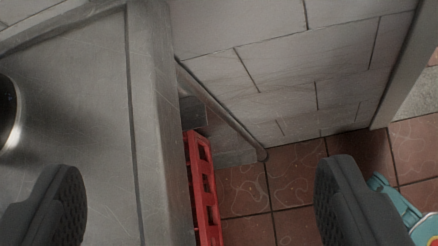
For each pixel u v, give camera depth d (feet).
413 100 3.553
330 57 1.873
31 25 1.224
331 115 2.999
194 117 1.846
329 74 2.105
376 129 3.615
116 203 0.991
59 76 1.155
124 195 0.989
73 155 1.067
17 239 0.287
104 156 1.035
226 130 2.395
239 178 3.915
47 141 1.109
